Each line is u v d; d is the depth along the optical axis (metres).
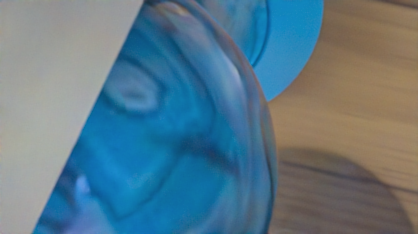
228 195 0.117
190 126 0.112
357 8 0.288
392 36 0.289
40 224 0.109
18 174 0.065
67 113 0.066
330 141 0.302
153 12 0.117
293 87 0.299
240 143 0.118
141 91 0.109
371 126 0.298
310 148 0.304
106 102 0.107
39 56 0.060
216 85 0.117
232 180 0.117
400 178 0.302
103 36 0.065
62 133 0.067
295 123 0.302
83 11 0.061
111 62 0.067
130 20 0.066
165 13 0.118
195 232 0.115
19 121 0.062
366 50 0.292
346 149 0.302
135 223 0.110
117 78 0.108
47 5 0.057
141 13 0.115
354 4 0.288
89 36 0.063
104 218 0.109
